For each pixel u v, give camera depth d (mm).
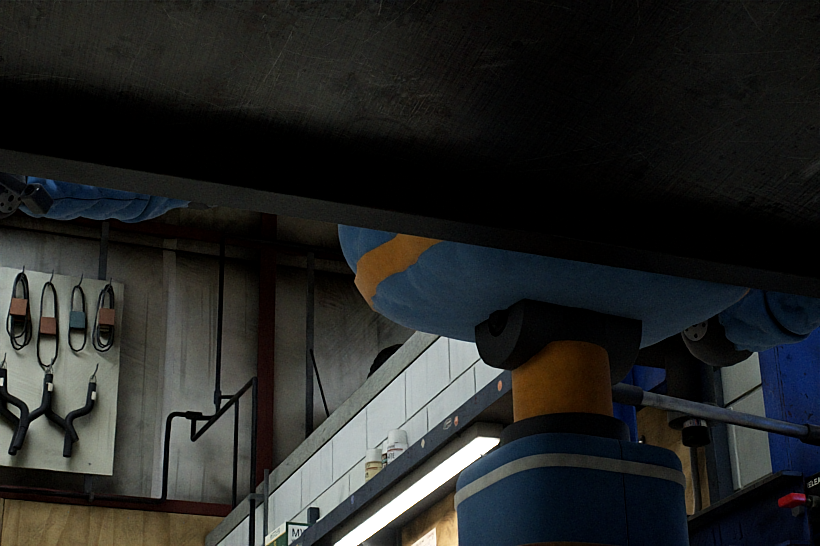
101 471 7833
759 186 1339
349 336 8838
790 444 2547
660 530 1427
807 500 2428
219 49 1126
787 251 1424
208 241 8622
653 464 1452
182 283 8607
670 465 1465
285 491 6714
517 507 1412
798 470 2532
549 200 1346
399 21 1097
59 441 7814
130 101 1189
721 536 2676
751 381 3456
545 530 1386
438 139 1253
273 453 8358
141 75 1156
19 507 7645
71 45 1117
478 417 4249
